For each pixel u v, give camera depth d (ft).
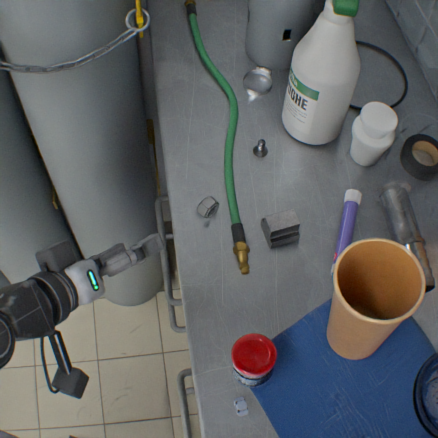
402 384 1.959
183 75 2.630
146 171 3.577
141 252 1.696
